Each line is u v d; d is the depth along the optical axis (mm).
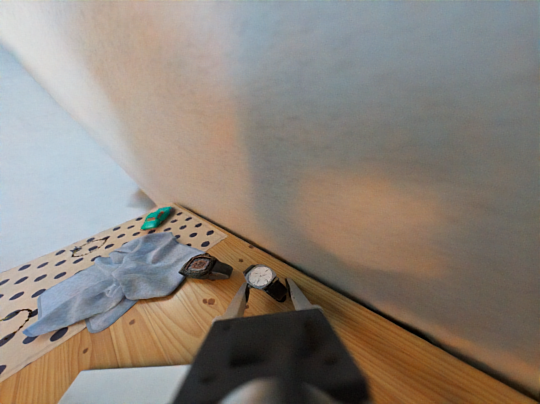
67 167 886
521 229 83
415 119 79
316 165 132
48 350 226
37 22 279
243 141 165
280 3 81
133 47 171
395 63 71
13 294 320
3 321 272
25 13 284
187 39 126
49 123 799
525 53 53
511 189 76
